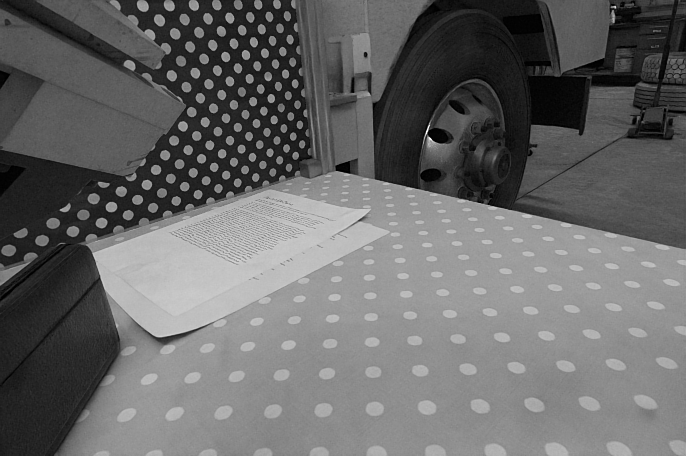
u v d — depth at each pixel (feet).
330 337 1.092
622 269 1.277
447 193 4.992
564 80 7.737
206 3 1.885
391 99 4.144
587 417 0.810
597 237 1.478
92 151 0.401
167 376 1.007
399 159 4.324
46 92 0.329
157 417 0.894
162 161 1.920
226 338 1.123
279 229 1.760
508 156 5.040
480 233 1.582
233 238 1.713
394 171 4.308
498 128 5.309
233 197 2.207
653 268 1.268
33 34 0.291
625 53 21.702
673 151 10.847
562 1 5.530
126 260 1.604
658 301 1.120
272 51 2.158
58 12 0.297
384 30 3.505
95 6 0.313
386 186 2.174
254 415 0.878
